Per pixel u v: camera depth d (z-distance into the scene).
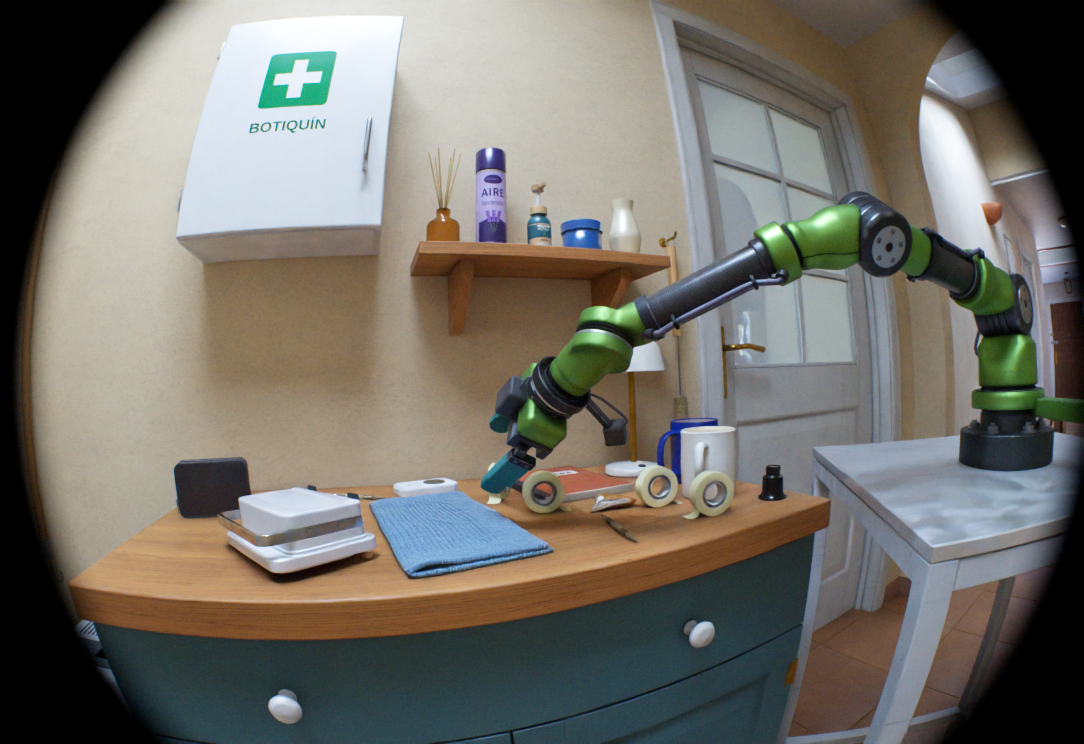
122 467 0.634
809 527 0.540
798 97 1.449
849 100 1.458
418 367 0.869
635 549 0.469
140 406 0.658
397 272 0.856
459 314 0.834
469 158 0.908
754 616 0.538
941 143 1.932
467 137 0.907
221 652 0.315
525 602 0.401
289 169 0.631
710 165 1.243
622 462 0.892
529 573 0.419
